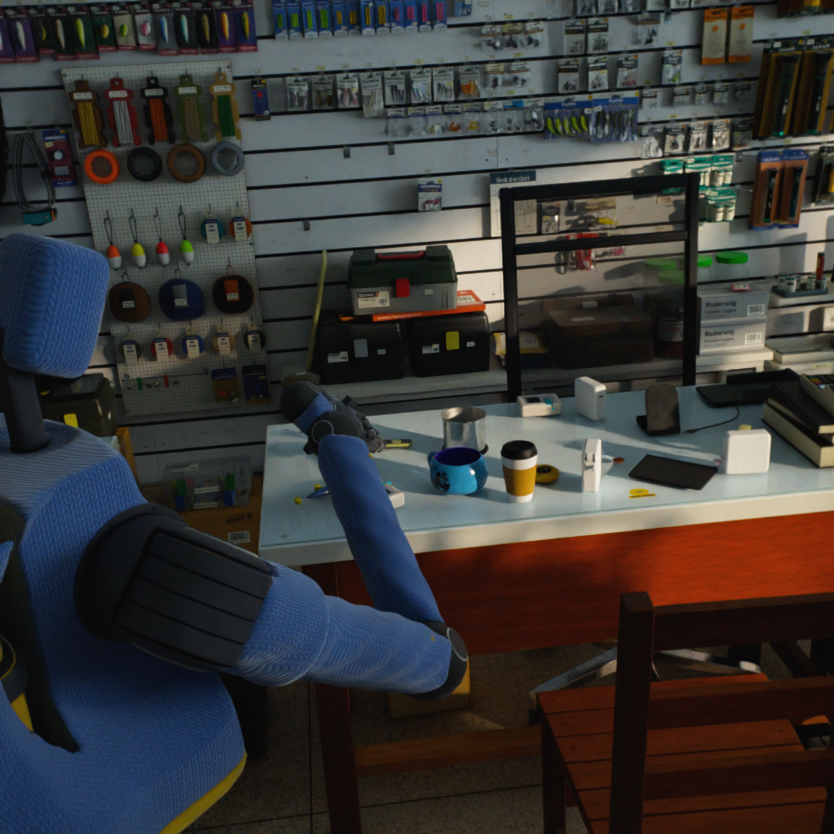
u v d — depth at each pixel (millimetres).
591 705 1771
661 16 3167
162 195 3170
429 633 1464
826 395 1931
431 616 1552
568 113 3193
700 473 1885
